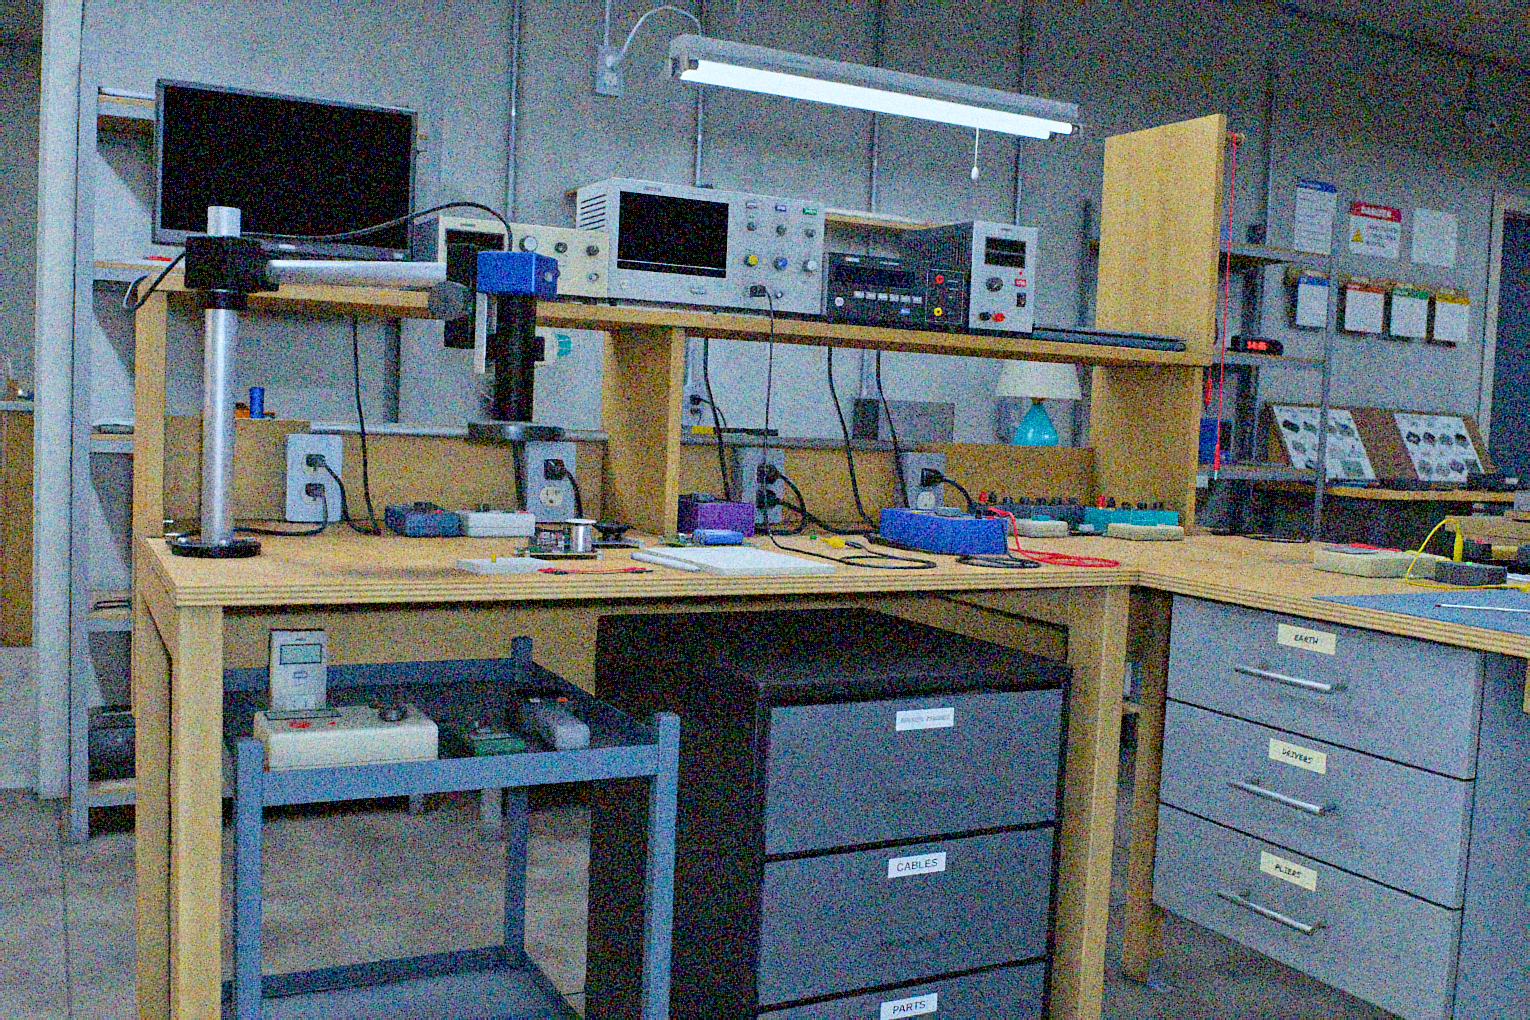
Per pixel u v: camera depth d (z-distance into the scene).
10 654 5.218
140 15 3.397
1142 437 2.424
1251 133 5.120
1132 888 2.639
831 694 1.582
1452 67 5.609
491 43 3.806
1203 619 1.667
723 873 1.612
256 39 3.527
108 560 3.467
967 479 2.411
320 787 1.363
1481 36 5.369
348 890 2.920
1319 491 4.864
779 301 1.931
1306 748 1.527
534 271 1.397
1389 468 5.364
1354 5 5.085
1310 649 1.524
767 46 4.189
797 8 4.224
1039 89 4.662
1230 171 5.086
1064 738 1.748
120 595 3.377
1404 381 5.614
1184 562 1.862
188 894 1.263
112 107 3.034
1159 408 2.388
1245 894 1.592
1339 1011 2.512
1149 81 4.878
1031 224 4.690
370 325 3.719
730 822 1.597
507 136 3.848
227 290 1.442
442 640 2.011
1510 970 1.414
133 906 2.757
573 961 2.607
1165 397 2.375
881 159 4.403
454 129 3.780
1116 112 4.820
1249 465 4.985
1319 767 1.510
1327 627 1.504
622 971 1.886
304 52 3.583
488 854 3.202
